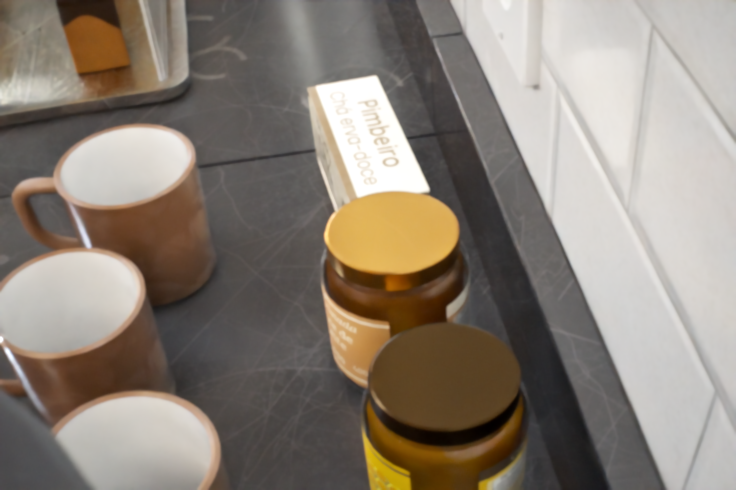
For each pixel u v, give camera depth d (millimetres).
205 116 799
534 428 571
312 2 914
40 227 653
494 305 639
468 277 567
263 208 717
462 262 546
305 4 913
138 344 535
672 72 355
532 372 564
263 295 657
